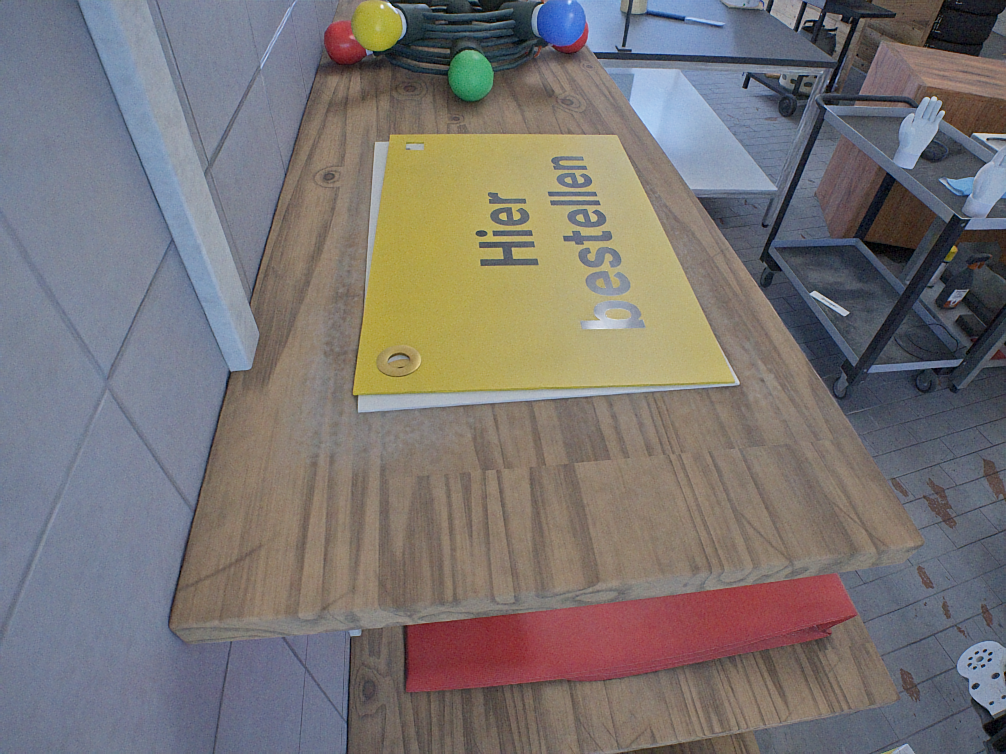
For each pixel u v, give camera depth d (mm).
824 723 1460
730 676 576
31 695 138
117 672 178
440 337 320
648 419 288
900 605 1685
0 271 140
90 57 184
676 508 254
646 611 608
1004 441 2137
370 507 249
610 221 408
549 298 346
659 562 236
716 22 2773
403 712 546
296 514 246
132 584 192
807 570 247
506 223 401
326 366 306
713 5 3053
